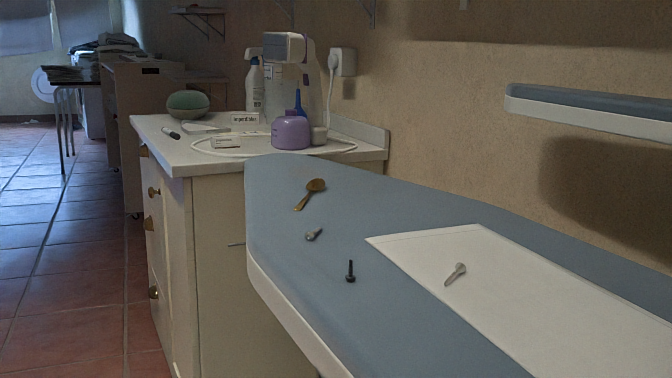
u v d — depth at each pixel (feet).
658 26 2.595
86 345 6.972
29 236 10.556
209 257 4.414
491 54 3.614
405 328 1.630
